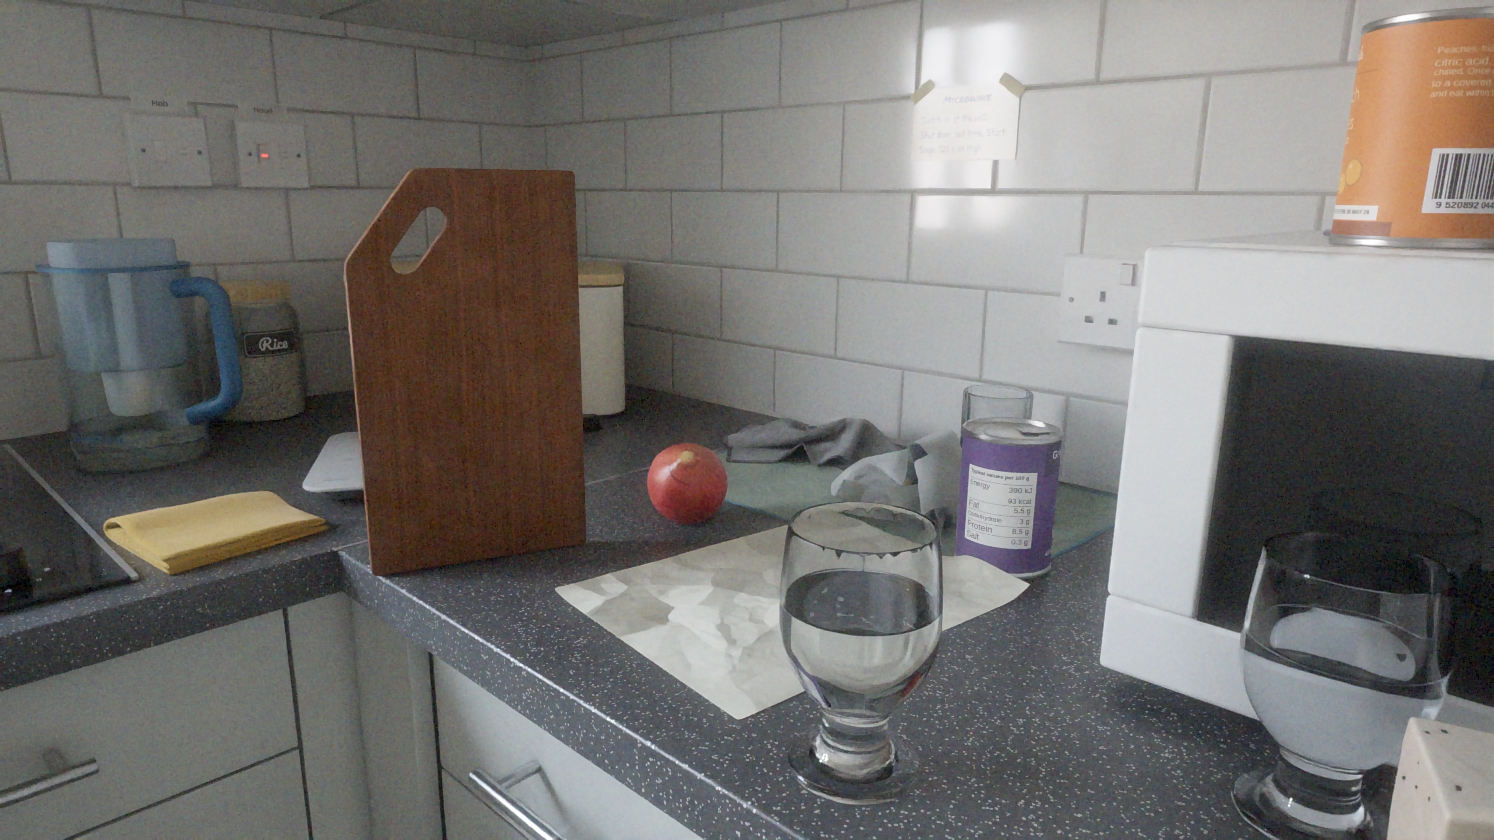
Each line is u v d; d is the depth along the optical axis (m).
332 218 1.308
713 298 1.277
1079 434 0.941
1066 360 0.938
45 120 1.060
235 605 0.708
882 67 1.032
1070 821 0.435
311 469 0.907
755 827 0.444
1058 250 0.925
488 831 0.737
